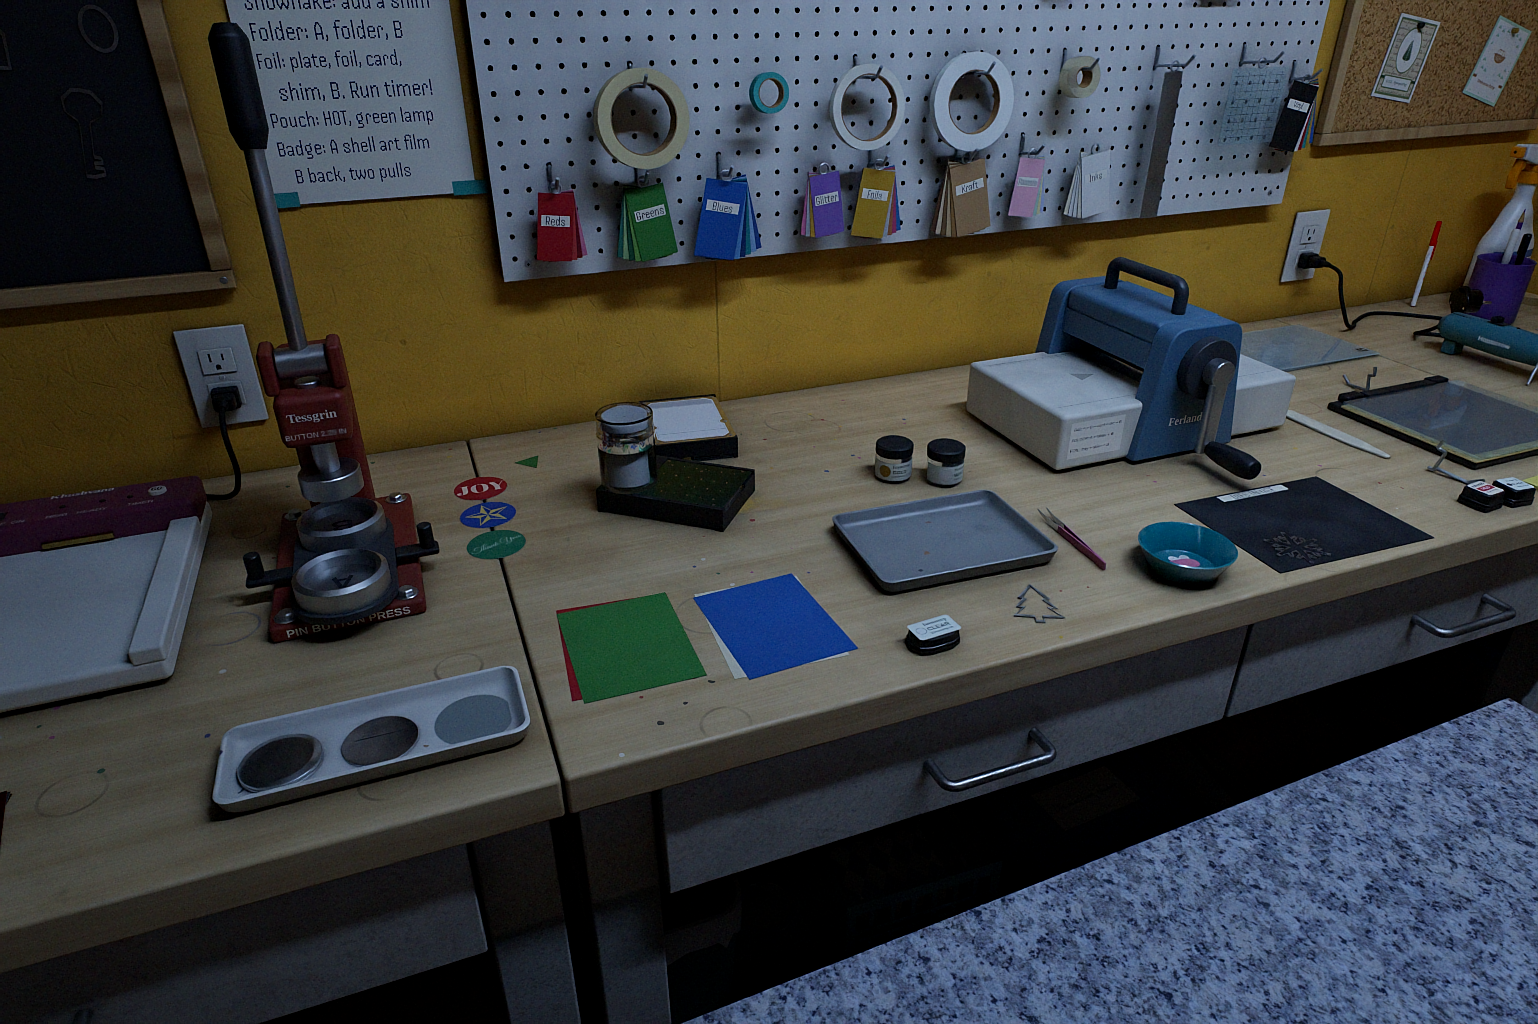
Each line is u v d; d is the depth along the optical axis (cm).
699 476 106.5
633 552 97.1
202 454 111.6
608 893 80.2
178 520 95.3
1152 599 89.0
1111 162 136.2
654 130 111.6
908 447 108.4
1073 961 69.3
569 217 109.6
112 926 61.1
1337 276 166.2
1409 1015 65.5
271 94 98.4
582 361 123.4
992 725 86.0
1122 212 140.7
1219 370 107.3
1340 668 103.1
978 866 129.8
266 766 68.9
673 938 104.5
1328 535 99.0
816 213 120.3
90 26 90.4
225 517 104.2
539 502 106.8
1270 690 100.0
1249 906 73.3
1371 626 101.7
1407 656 107.1
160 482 98.8
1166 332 108.5
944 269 137.0
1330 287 166.7
